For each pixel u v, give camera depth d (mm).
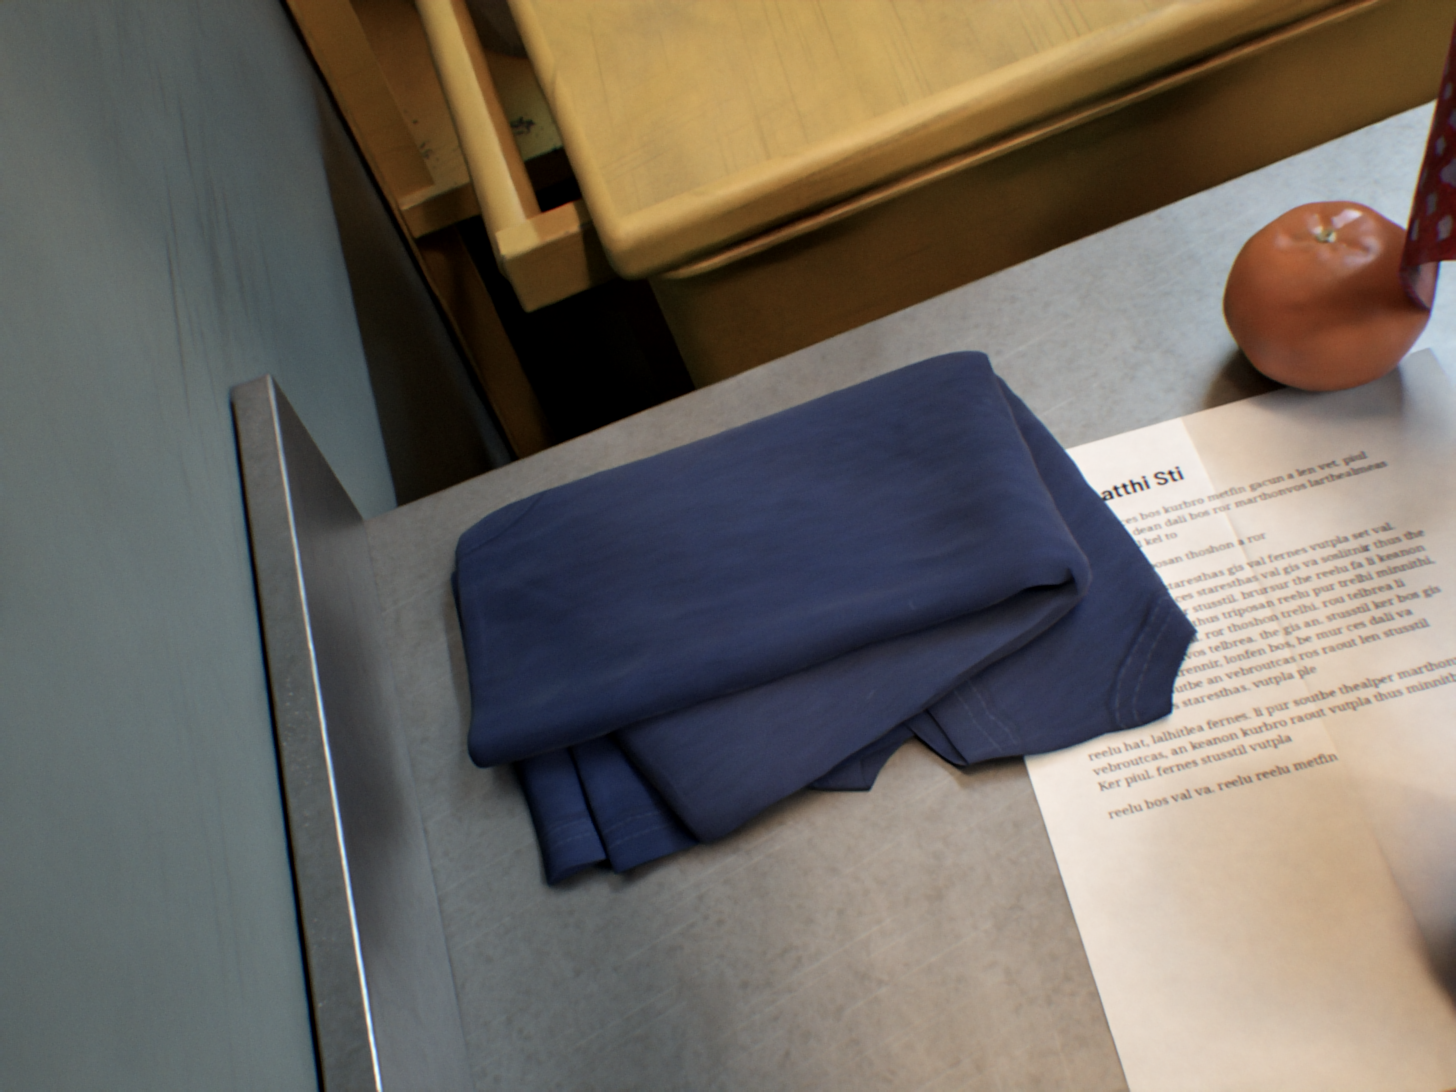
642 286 1489
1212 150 740
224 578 506
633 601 570
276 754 490
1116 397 595
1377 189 625
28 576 366
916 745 528
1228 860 478
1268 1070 440
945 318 640
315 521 571
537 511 614
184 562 475
